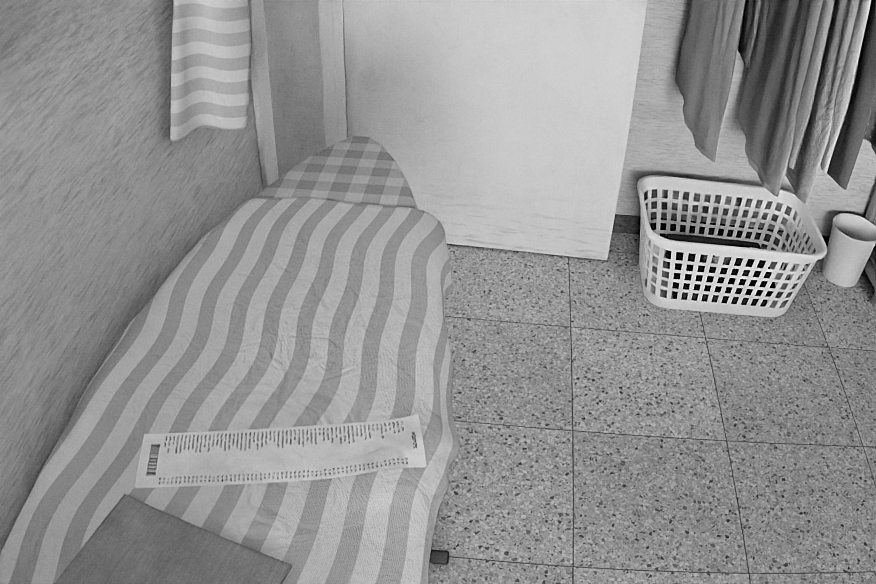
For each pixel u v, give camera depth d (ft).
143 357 2.686
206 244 3.236
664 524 5.575
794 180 6.505
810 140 6.076
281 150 8.500
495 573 5.243
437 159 7.751
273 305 2.958
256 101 4.514
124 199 3.039
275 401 2.562
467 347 7.102
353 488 2.280
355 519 2.199
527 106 7.268
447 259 3.341
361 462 2.357
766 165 6.367
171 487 2.255
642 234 7.736
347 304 2.975
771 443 6.207
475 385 6.720
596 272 8.057
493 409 6.500
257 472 2.319
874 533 5.414
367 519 2.197
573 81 7.047
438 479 2.375
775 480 5.888
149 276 3.350
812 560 5.257
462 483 5.876
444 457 2.461
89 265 2.798
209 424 2.467
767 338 7.281
